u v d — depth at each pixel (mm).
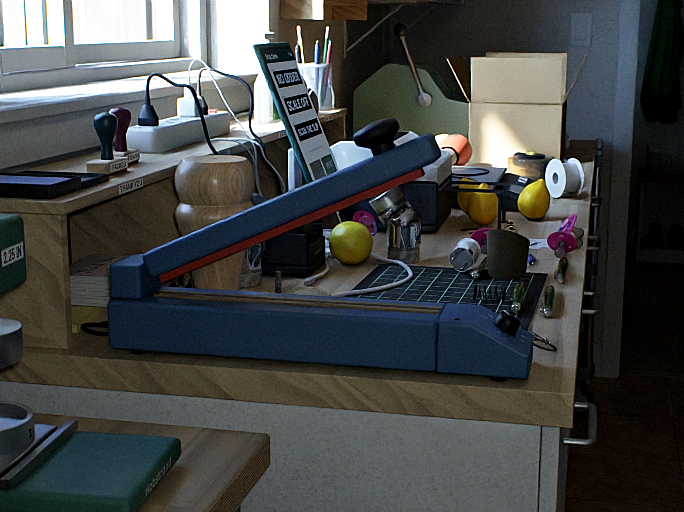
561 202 2156
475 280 1491
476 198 1880
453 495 1094
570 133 3817
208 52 2492
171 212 1475
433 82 3095
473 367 1078
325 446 1114
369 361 1101
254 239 1137
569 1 3730
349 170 1088
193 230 1233
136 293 1155
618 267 3859
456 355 1079
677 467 3150
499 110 2716
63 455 955
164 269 1154
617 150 3778
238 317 1123
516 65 2658
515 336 1100
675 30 5802
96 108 1596
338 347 1105
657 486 3020
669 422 3504
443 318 1090
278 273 1239
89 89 1721
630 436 3384
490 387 1064
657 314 4800
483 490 1085
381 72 3122
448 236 1810
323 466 1119
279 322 1114
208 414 1136
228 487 962
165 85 1844
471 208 1886
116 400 1157
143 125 1594
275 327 1116
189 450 1035
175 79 2024
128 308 1149
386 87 3128
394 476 1104
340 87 3194
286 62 1697
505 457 1073
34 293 1176
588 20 3723
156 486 936
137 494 887
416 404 1083
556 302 1386
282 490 1135
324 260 1579
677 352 4248
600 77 3757
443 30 3844
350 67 3307
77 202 1178
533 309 1342
